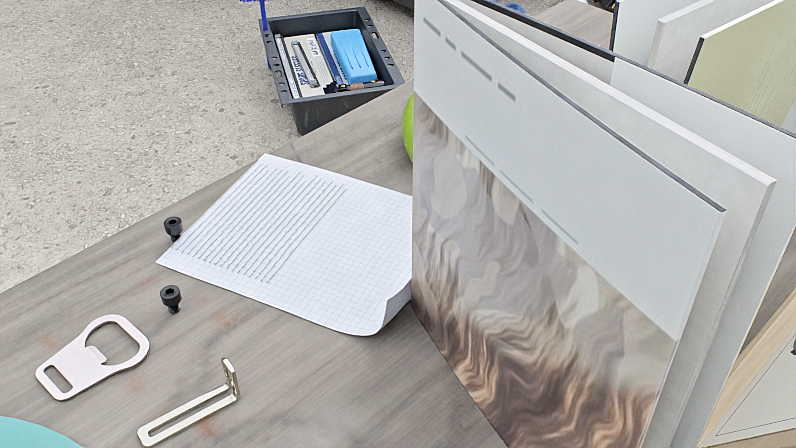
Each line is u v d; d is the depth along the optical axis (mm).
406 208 593
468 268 405
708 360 341
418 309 501
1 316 510
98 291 527
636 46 454
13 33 2419
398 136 671
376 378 470
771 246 290
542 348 359
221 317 509
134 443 435
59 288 530
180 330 500
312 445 434
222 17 2504
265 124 2020
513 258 356
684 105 293
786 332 472
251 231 573
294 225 578
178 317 509
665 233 258
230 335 497
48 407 454
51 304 518
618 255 284
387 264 545
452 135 375
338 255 553
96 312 512
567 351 340
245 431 441
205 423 446
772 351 461
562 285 325
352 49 2055
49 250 1647
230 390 464
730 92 456
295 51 2149
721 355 333
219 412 451
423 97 395
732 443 389
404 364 479
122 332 499
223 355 484
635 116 285
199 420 445
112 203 1769
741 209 261
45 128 2007
